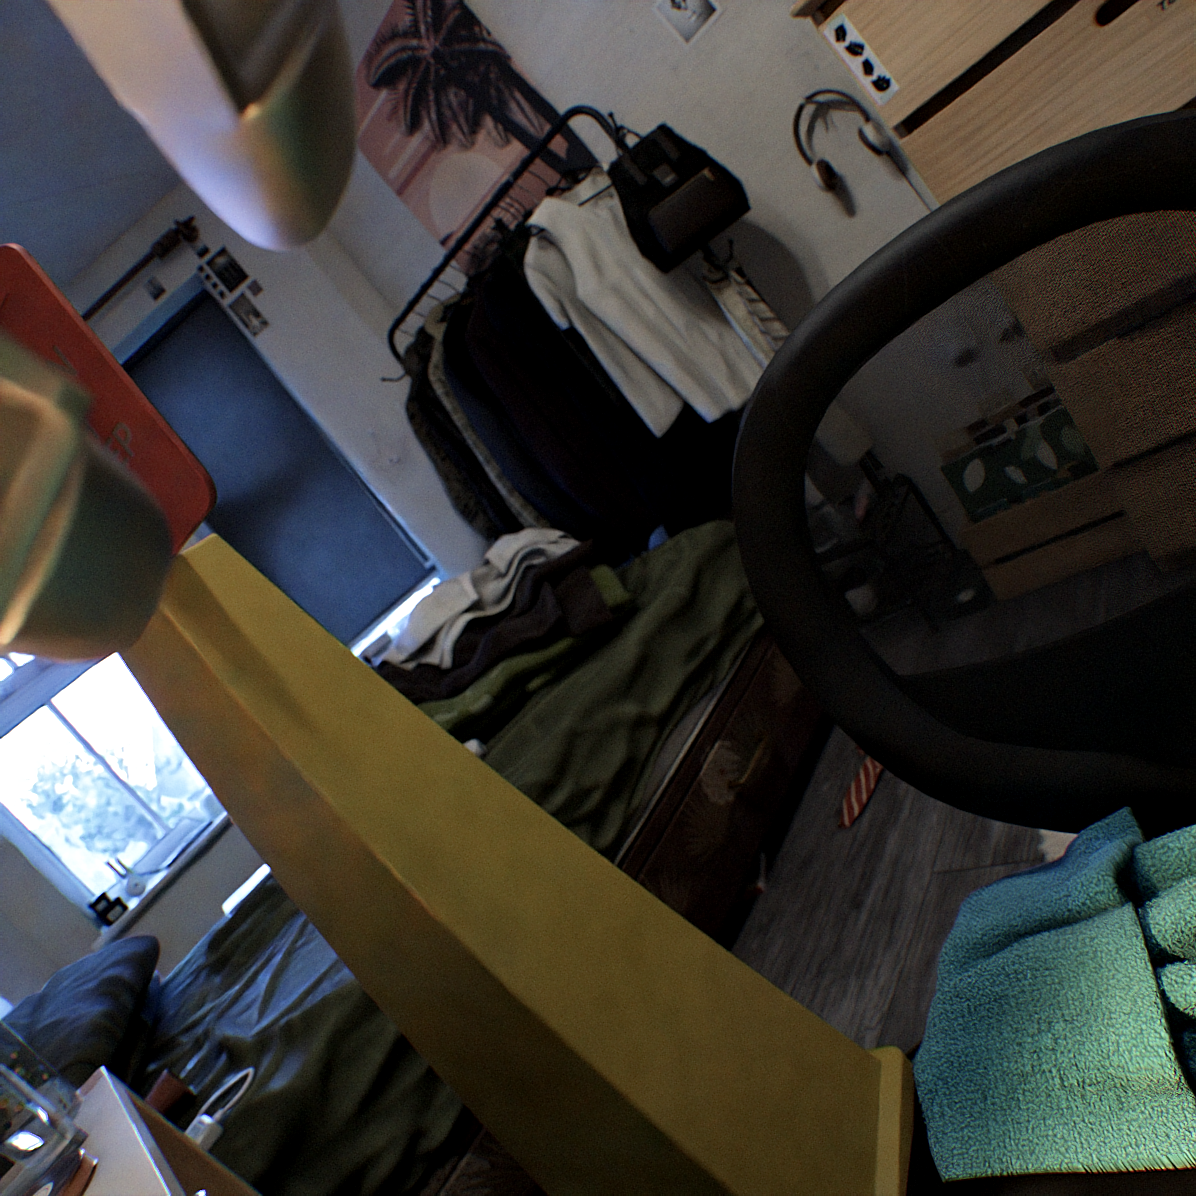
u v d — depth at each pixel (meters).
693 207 1.568
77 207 2.101
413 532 2.666
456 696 1.564
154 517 0.078
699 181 1.552
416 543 2.789
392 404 2.587
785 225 1.835
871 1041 1.031
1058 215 0.376
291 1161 0.834
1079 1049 0.356
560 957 0.626
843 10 1.105
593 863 0.712
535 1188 1.007
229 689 0.559
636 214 1.605
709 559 1.673
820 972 1.212
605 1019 0.618
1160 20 0.923
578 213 1.757
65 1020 1.190
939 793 0.491
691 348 1.808
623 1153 0.624
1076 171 0.359
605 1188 0.662
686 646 1.519
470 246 2.315
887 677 0.499
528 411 2.070
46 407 0.058
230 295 2.465
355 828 0.568
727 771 1.515
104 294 2.336
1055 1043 0.366
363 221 2.457
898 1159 0.720
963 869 1.184
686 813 1.416
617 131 1.625
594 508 2.119
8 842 1.997
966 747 0.482
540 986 0.596
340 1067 0.911
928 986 1.044
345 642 2.822
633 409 2.061
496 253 2.286
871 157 1.641
